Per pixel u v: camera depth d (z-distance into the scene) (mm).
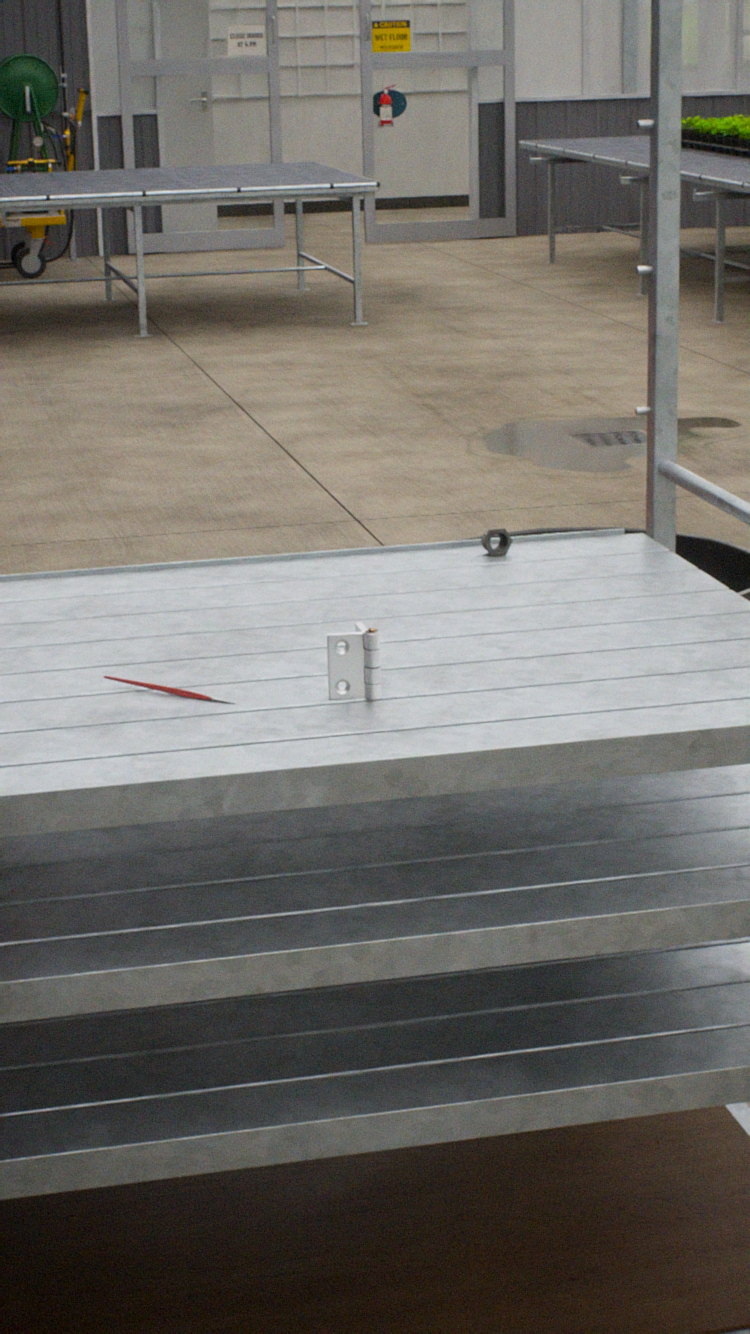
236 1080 2546
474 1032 2650
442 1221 2910
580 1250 2834
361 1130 2446
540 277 14323
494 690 2586
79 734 2465
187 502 8110
